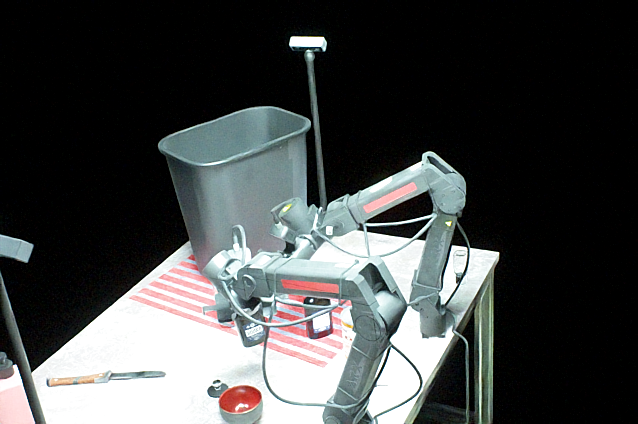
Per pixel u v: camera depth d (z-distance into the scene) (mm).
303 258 1814
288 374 1843
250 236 2115
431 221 1737
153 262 2415
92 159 2133
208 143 2211
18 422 1724
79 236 2132
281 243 2195
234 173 2006
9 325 1299
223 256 1563
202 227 2087
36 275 2022
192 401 1791
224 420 1727
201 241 2129
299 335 1965
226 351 1940
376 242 2328
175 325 2054
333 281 1389
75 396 1843
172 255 2369
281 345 1937
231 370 1874
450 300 2041
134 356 1955
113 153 2199
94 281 2206
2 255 1201
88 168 2125
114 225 2243
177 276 2259
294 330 1985
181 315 2087
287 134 2236
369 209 1781
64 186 2060
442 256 1807
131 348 1985
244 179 2033
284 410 1738
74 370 1928
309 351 1907
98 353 1979
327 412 1538
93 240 2180
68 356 1980
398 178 1753
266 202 2108
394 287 1399
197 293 2172
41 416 1387
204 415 1747
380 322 1351
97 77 2106
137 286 2236
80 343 2023
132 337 2025
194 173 1994
